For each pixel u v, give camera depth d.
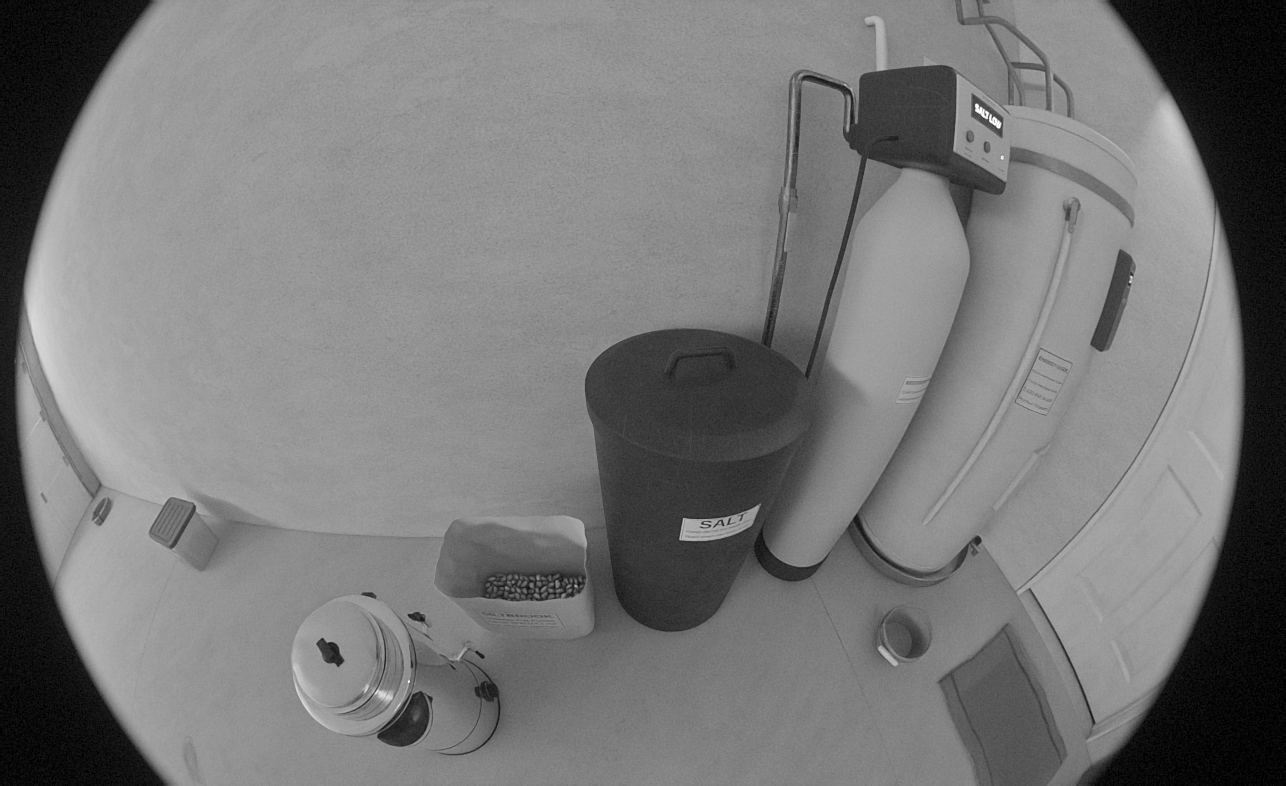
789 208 0.650
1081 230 0.294
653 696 0.748
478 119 0.522
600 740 0.638
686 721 0.680
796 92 0.510
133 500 0.770
